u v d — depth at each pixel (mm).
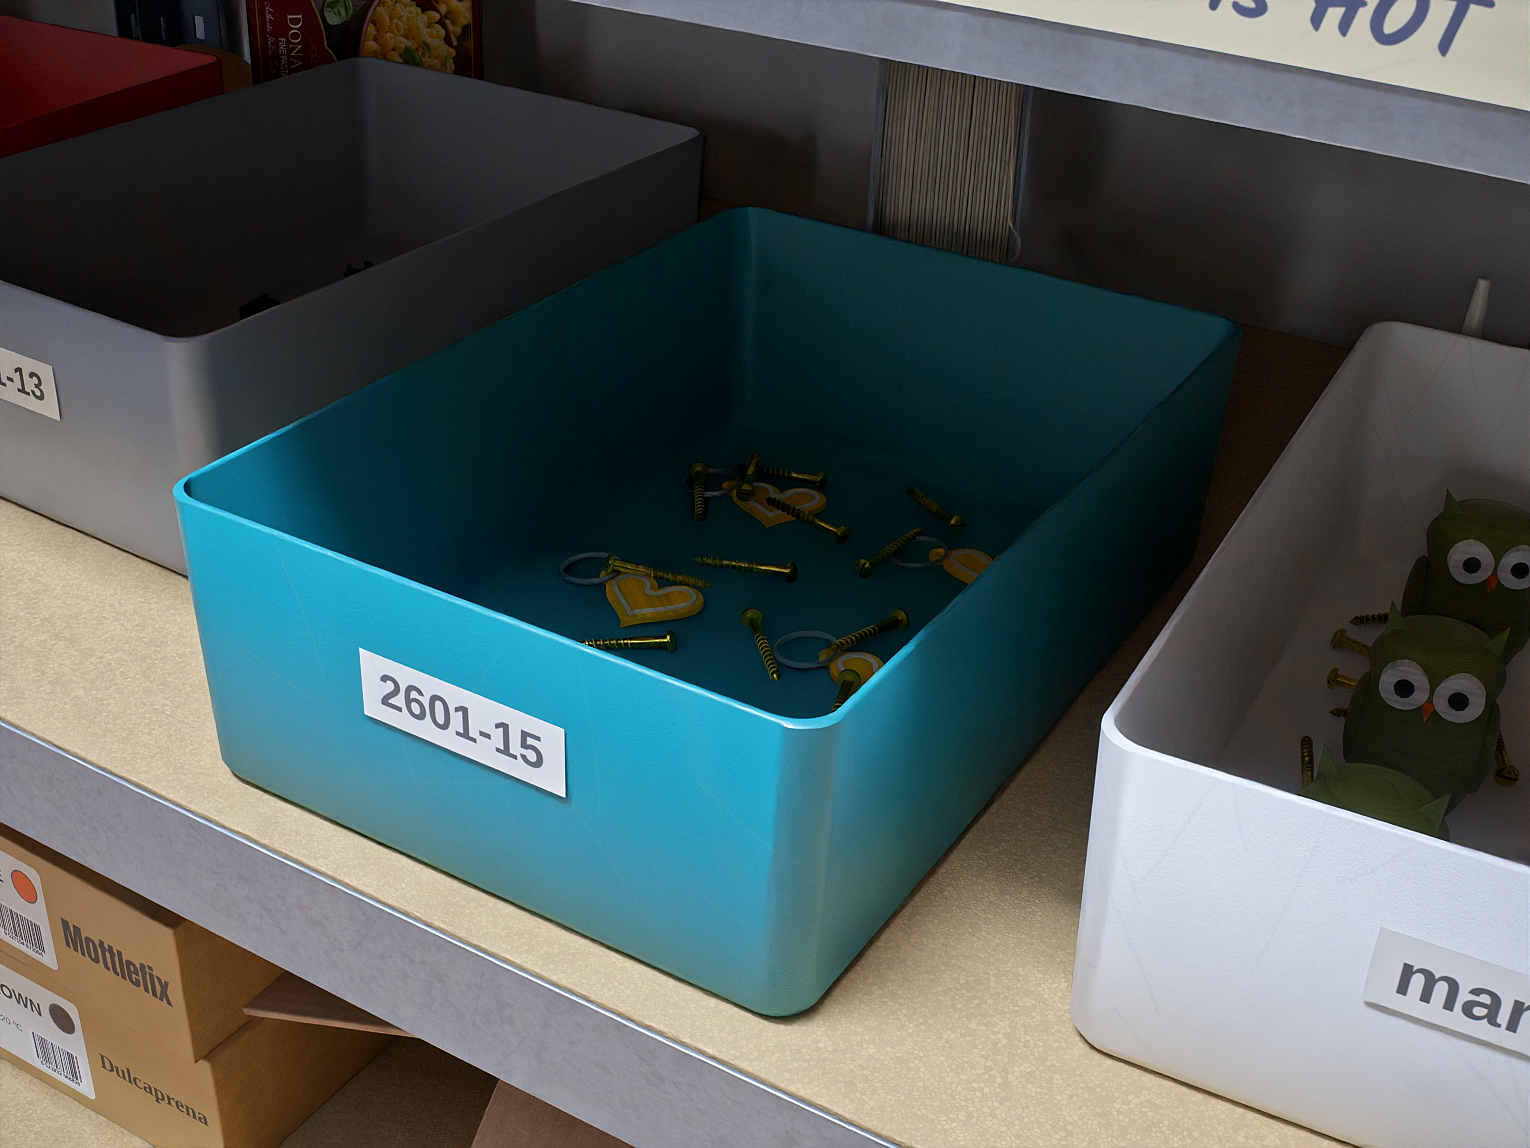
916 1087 479
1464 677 548
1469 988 424
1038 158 996
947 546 725
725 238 768
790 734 445
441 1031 543
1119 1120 471
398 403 615
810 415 795
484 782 513
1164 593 694
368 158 979
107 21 1325
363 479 610
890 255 745
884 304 755
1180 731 530
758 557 712
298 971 571
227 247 916
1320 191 923
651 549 714
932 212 784
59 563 694
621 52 1107
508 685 490
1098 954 474
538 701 487
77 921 781
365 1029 719
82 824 603
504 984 518
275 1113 831
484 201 951
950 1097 476
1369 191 910
